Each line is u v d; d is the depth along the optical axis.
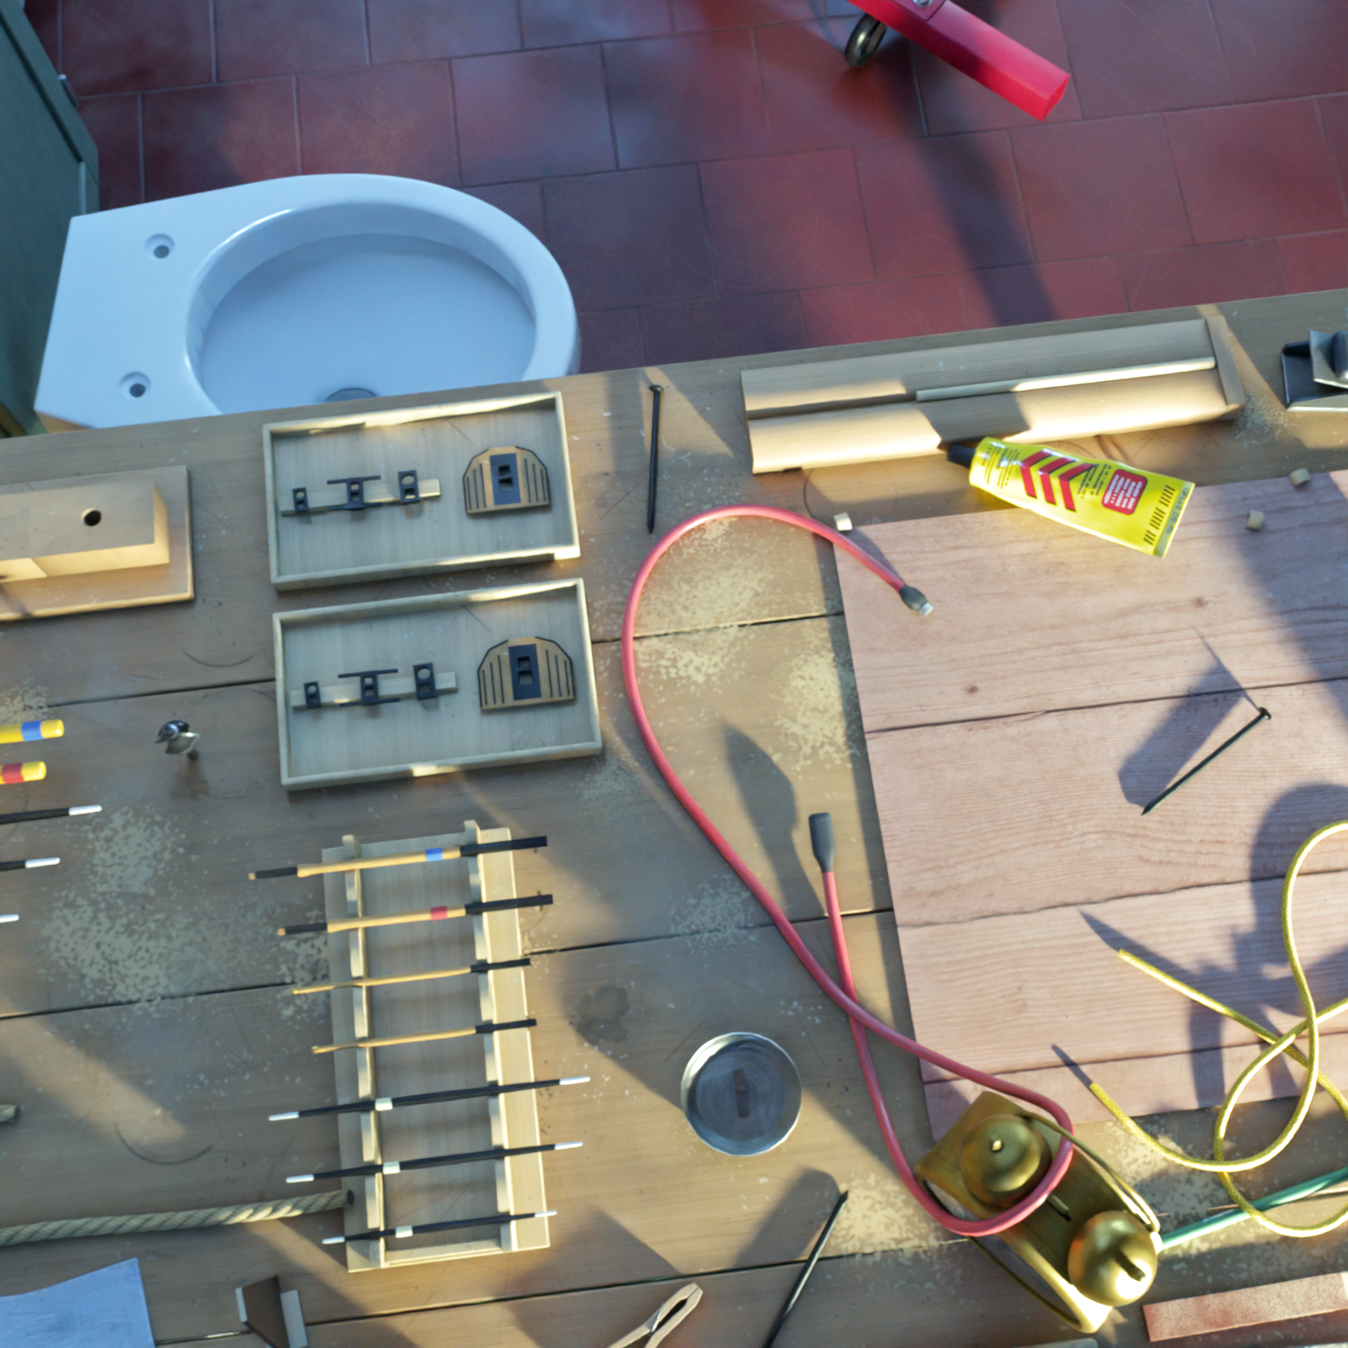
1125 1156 0.944
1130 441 1.082
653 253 2.117
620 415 1.091
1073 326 1.108
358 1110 0.924
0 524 1.025
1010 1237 0.816
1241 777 1.009
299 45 2.220
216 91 2.199
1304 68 2.194
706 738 1.023
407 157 2.165
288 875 0.963
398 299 1.808
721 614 1.048
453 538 1.061
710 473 1.078
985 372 1.076
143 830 1.008
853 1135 0.949
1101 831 0.999
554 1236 0.934
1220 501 1.065
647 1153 0.947
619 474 1.078
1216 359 1.076
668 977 0.978
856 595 1.048
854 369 1.078
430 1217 0.929
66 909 0.993
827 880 0.984
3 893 0.997
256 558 1.062
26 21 1.841
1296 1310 0.913
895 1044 0.946
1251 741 1.016
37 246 1.808
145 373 1.631
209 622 1.049
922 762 1.014
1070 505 1.029
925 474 1.076
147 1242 0.935
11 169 1.752
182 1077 0.963
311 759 1.017
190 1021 0.972
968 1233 0.825
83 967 0.983
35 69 1.853
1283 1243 0.929
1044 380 1.070
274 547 1.048
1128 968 0.974
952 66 2.200
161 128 2.182
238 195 1.693
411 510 1.067
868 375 1.076
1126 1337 0.915
